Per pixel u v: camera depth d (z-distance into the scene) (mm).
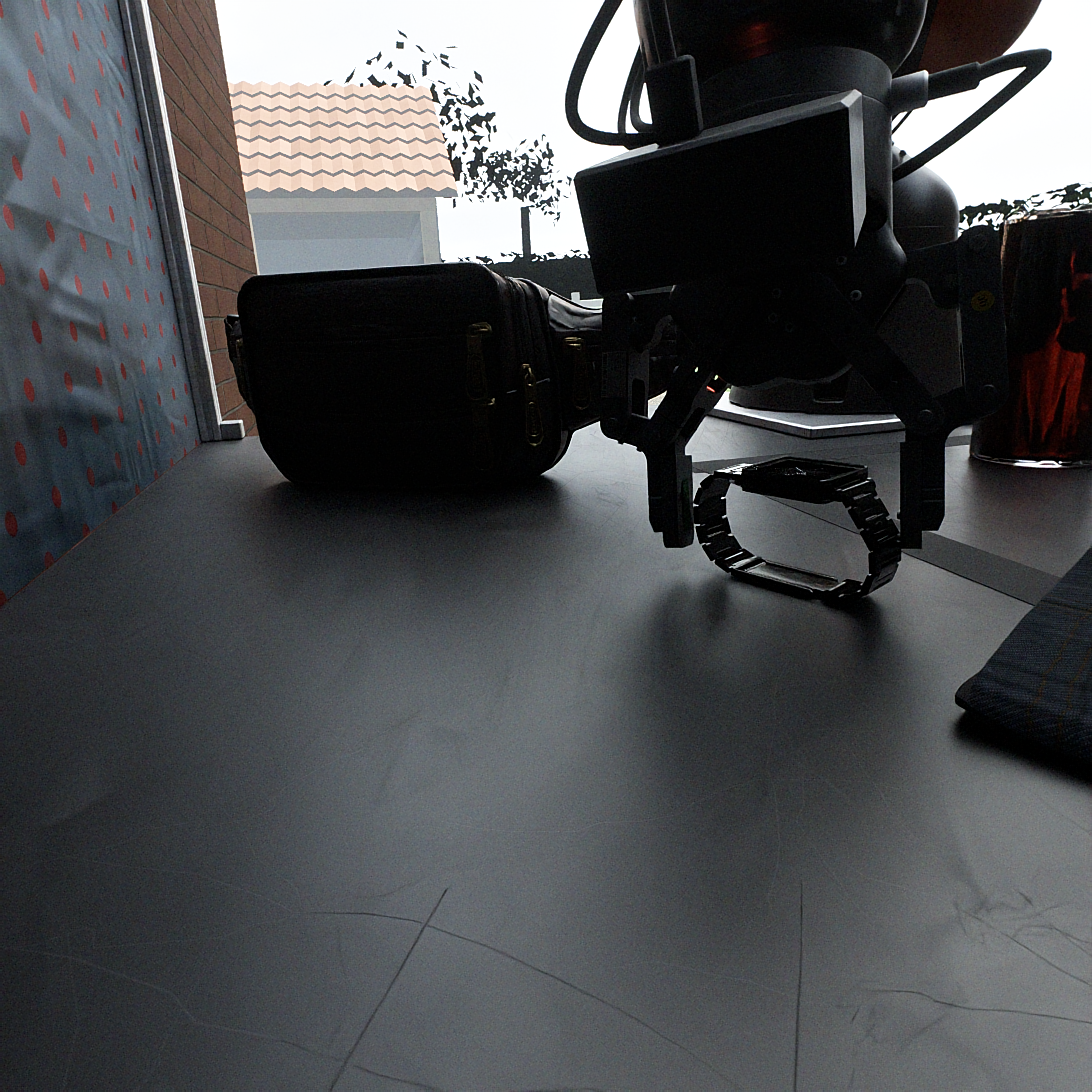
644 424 290
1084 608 241
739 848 145
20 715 209
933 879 135
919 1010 110
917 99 238
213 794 169
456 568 317
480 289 415
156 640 256
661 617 257
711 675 214
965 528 342
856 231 171
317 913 133
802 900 132
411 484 466
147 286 587
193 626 267
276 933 129
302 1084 103
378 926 130
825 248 168
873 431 601
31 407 348
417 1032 110
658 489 290
